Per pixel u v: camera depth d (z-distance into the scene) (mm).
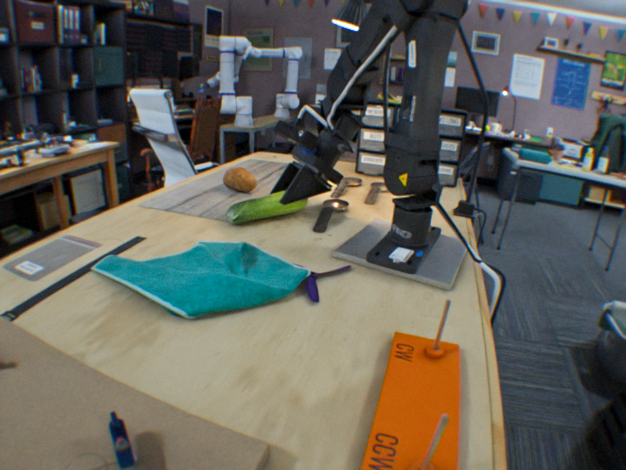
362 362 351
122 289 440
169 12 3755
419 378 319
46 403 242
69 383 266
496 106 4161
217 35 4821
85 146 2060
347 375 334
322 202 804
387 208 792
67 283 436
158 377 312
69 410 241
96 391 264
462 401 304
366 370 341
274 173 1008
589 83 3810
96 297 418
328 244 603
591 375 1449
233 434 246
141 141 3925
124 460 197
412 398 296
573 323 1848
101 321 376
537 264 2552
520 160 2385
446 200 880
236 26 4996
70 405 246
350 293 469
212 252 547
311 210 752
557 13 3640
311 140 614
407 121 509
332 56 4763
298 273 475
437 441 209
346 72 609
